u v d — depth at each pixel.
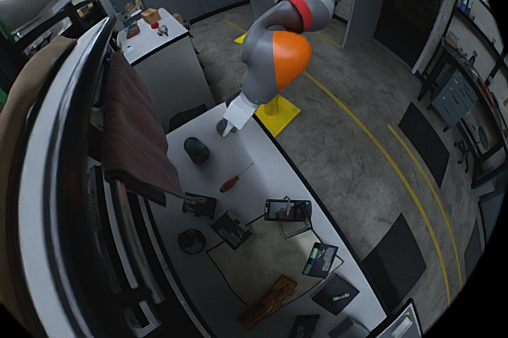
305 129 1.403
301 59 0.309
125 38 1.228
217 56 2.242
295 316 0.238
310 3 0.282
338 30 2.174
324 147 1.273
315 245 0.355
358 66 1.671
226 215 0.454
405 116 1.156
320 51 1.931
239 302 0.309
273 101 1.355
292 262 0.356
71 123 0.076
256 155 0.573
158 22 1.203
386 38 1.914
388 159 1.029
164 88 1.152
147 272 0.084
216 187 0.539
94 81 0.125
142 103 0.309
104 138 0.152
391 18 2.360
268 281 0.336
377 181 0.976
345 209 0.960
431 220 0.508
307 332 0.170
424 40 1.749
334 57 1.826
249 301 0.305
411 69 1.442
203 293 0.341
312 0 0.279
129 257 0.087
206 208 0.477
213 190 0.536
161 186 0.198
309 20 0.312
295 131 1.415
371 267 0.606
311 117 1.452
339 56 1.823
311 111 1.485
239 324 0.255
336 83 1.599
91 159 0.699
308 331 0.172
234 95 0.471
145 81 1.028
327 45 1.983
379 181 0.969
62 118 0.073
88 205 0.061
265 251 0.395
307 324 0.192
